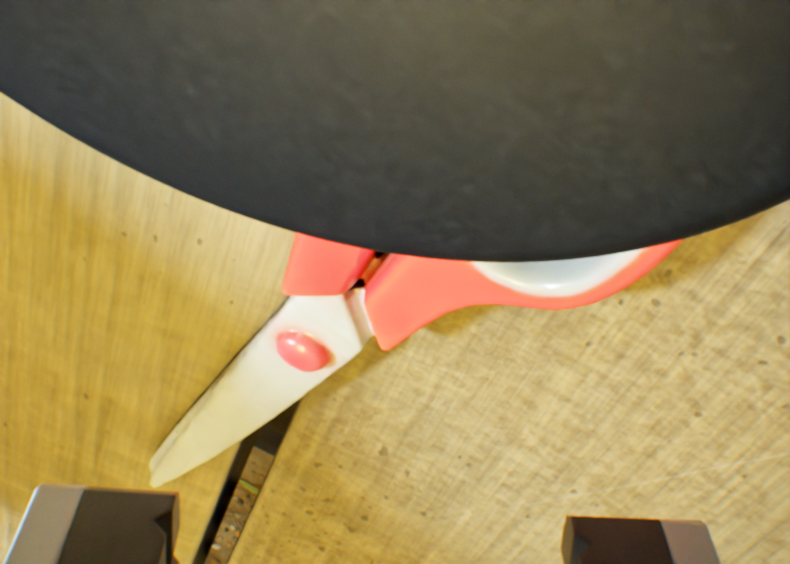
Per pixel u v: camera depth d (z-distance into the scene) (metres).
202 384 0.319
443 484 0.313
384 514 0.334
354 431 0.310
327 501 0.339
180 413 0.333
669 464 0.276
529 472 0.297
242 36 0.088
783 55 0.074
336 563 0.363
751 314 0.234
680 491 0.281
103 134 0.100
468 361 0.274
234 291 0.286
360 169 0.093
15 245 0.303
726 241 0.224
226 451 0.339
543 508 0.305
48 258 0.302
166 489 0.367
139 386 0.330
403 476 0.317
